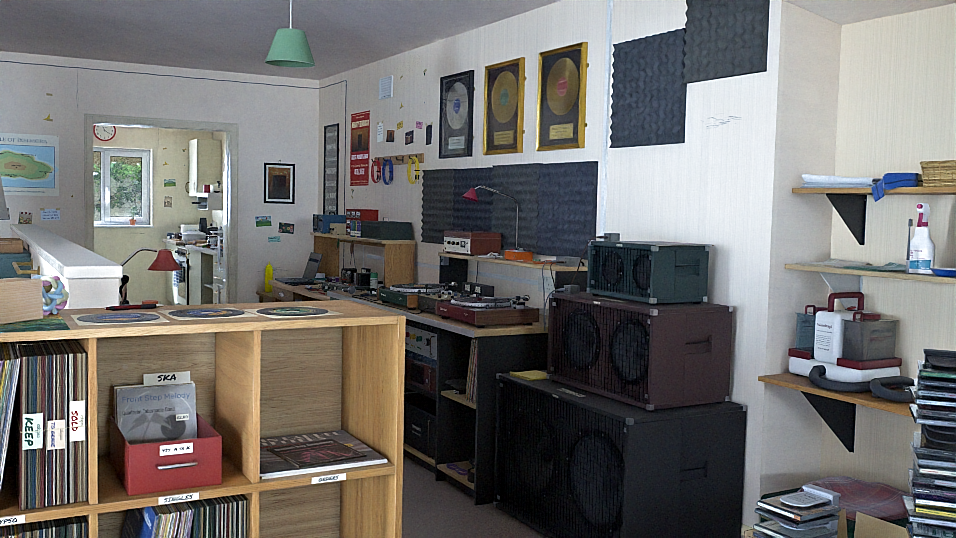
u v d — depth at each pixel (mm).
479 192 5569
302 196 8208
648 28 4210
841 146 3699
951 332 3292
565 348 4024
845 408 3634
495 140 5437
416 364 4876
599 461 3709
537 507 3949
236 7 5191
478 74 5626
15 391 1830
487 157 5539
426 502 4324
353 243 7225
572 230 4728
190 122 7672
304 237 8243
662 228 4140
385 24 5582
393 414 2224
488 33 5512
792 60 3569
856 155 3637
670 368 3513
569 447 3786
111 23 5756
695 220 3951
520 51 5193
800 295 3682
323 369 2508
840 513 2945
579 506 3674
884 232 3529
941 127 3317
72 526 1896
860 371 3314
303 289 6627
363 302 5407
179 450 1990
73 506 1873
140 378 2273
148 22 5695
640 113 4230
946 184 3046
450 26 5597
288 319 2079
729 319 3654
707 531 3602
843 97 3688
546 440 4057
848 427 3651
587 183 4596
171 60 7238
